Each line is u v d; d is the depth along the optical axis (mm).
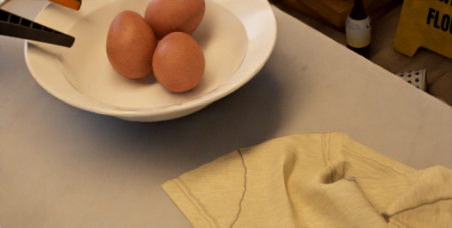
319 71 1338
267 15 1284
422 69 2812
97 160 1227
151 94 1288
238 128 1263
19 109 1294
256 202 1173
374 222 1108
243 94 1308
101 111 1159
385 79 1325
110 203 1178
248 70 1214
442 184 1159
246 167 1212
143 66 1279
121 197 1184
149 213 1166
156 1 1300
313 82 1322
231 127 1265
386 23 2958
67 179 1206
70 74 1265
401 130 1257
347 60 1352
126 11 1295
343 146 1237
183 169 1215
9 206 1177
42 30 1229
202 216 1159
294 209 1159
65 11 1308
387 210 1141
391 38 2910
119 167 1219
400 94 1304
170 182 1197
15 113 1288
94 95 1271
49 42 1242
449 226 1137
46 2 1452
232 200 1175
